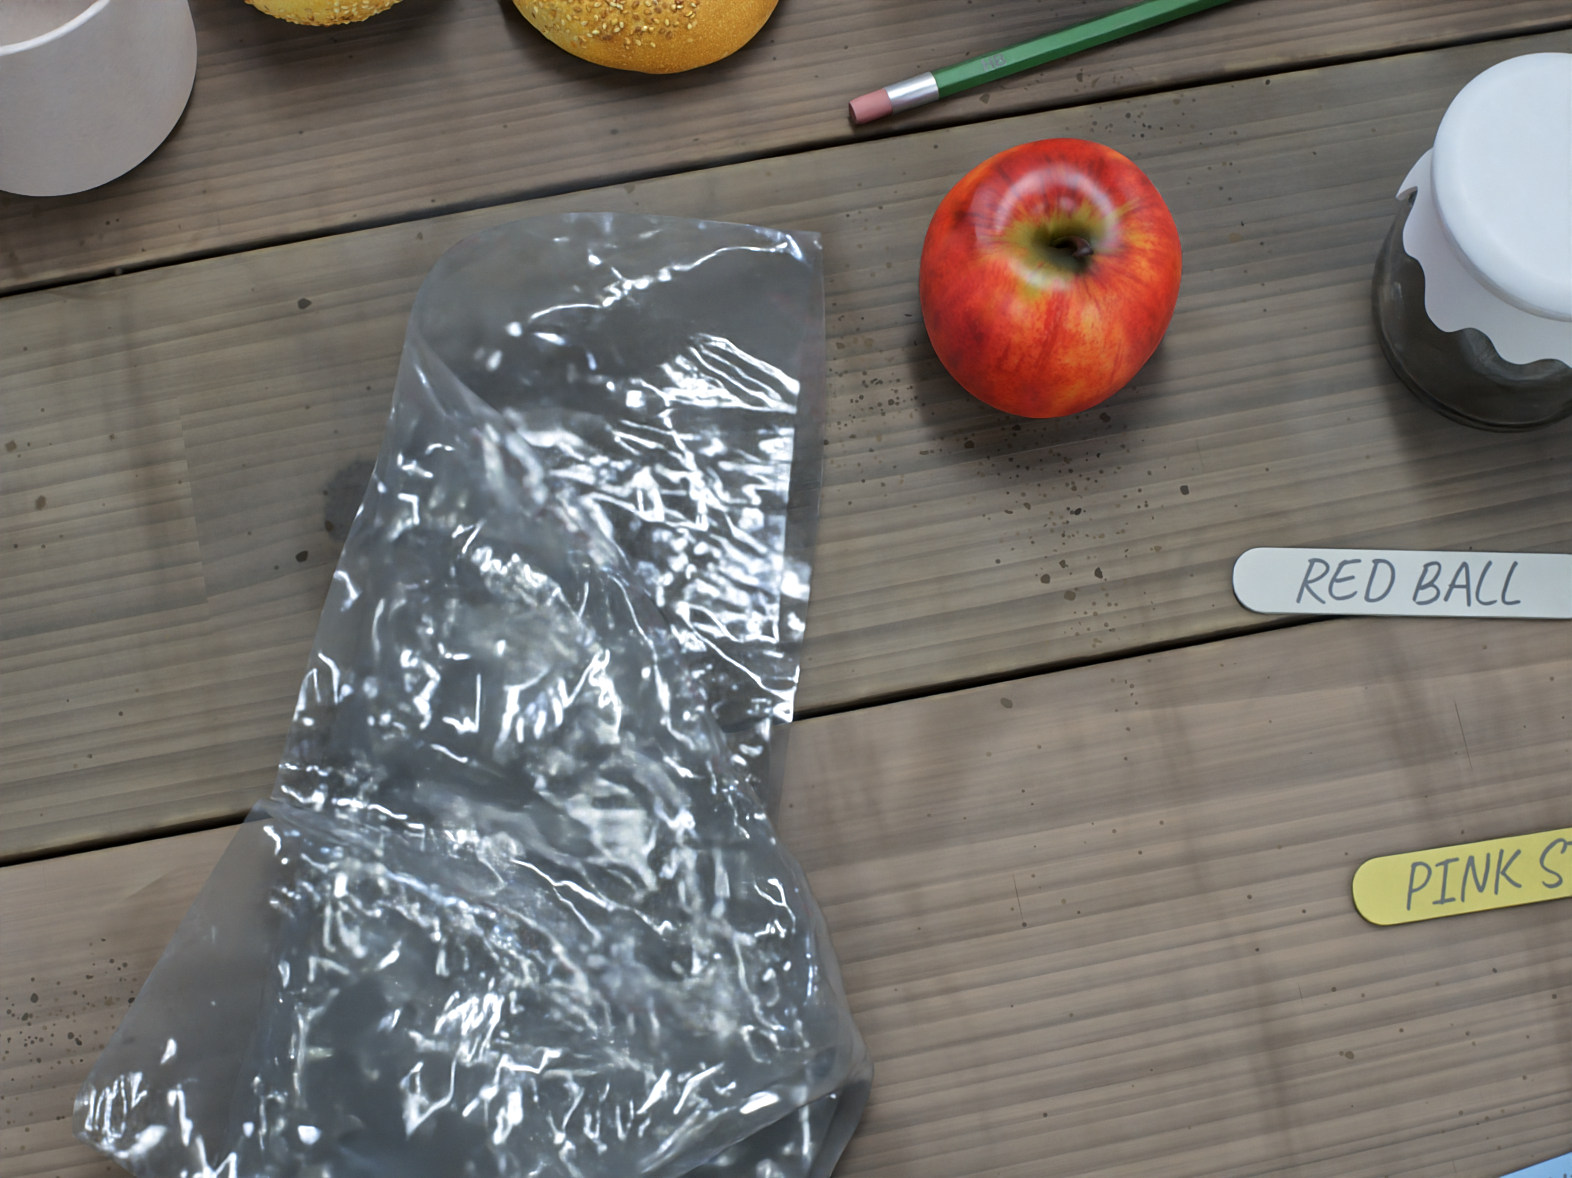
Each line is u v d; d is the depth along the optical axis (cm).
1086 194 77.4
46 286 83.0
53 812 78.5
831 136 84.3
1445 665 80.2
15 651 79.6
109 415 81.5
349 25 84.9
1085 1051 77.2
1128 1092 76.9
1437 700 79.9
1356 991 77.7
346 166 83.7
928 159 84.0
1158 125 84.4
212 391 81.8
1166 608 80.5
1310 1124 76.7
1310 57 85.2
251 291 82.6
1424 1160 76.5
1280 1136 76.6
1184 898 78.3
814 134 84.2
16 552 80.4
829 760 79.2
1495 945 78.1
